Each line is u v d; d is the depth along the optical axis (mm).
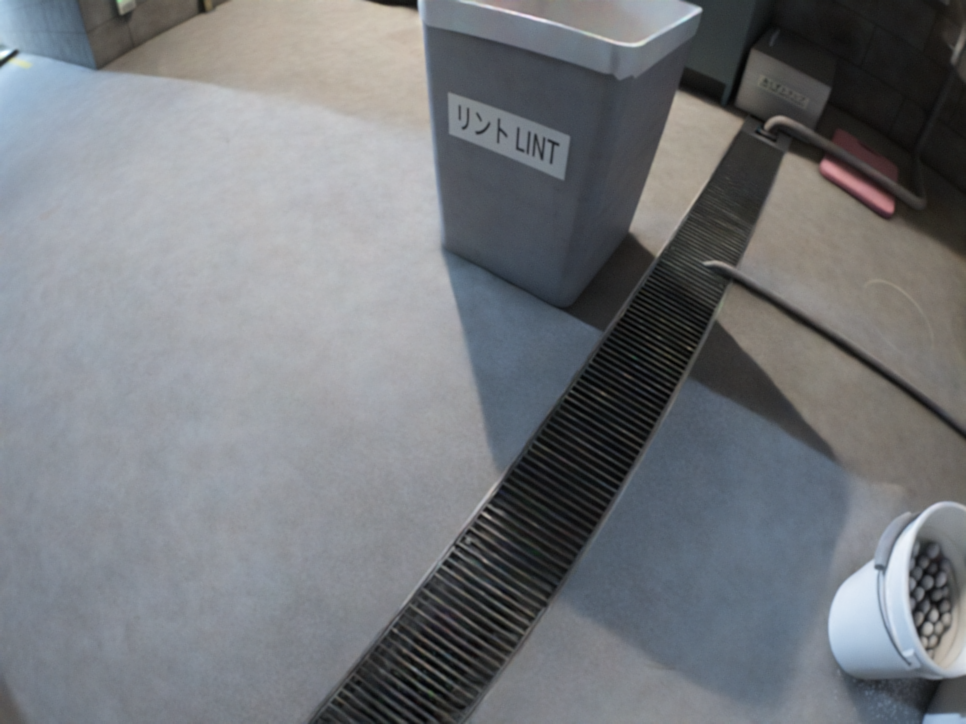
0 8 1978
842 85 1453
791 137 1310
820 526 672
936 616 477
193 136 1176
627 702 546
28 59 1992
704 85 1386
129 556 603
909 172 1331
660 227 1008
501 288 894
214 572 609
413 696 602
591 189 659
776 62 1187
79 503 635
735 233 1026
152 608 568
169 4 1682
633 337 852
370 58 1413
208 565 613
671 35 550
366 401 764
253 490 678
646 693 552
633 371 813
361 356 807
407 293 880
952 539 502
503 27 538
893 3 1081
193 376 773
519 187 726
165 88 1373
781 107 1277
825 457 737
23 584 545
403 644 642
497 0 698
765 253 992
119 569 591
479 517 691
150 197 1032
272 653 559
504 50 565
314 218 981
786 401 793
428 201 1016
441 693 607
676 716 533
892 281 990
